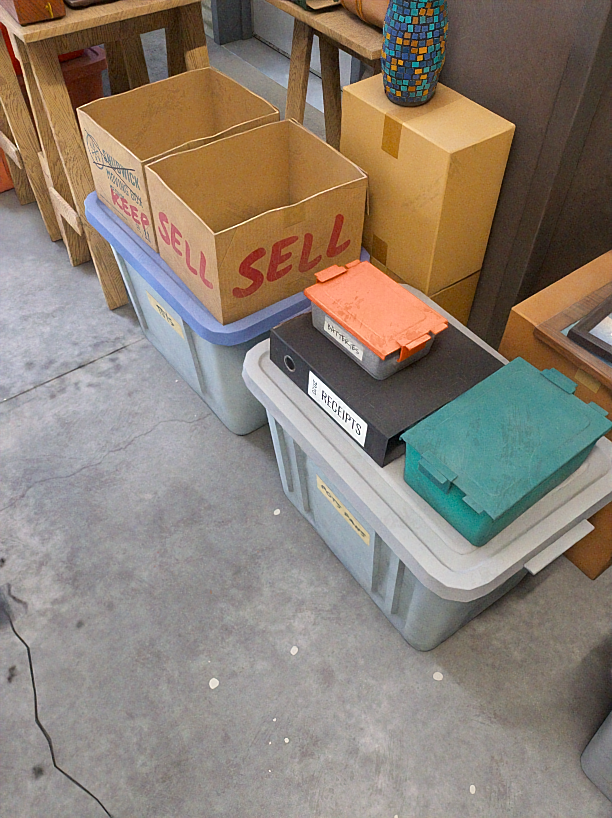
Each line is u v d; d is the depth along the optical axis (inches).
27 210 92.43
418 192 52.70
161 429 68.67
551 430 42.13
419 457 41.61
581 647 55.05
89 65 90.37
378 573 53.18
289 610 56.62
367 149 55.46
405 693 52.51
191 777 48.65
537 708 51.99
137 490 63.97
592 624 56.29
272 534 61.16
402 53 49.14
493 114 51.71
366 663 53.92
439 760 49.58
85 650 54.30
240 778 48.64
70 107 65.46
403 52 49.06
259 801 47.76
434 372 47.70
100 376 73.19
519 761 49.64
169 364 74.48
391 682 53.02
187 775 48.73
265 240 51.04
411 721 51.23
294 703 51.92
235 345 56.73
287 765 49.21
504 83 51.53
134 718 51.10
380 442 44.43
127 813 47.22
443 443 41.36
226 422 67.75
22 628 55.39
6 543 60.27
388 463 46.01
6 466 65.53
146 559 59.42
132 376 73.26
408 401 45.75
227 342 54.48
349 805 47.68
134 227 61.68
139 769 48.94
